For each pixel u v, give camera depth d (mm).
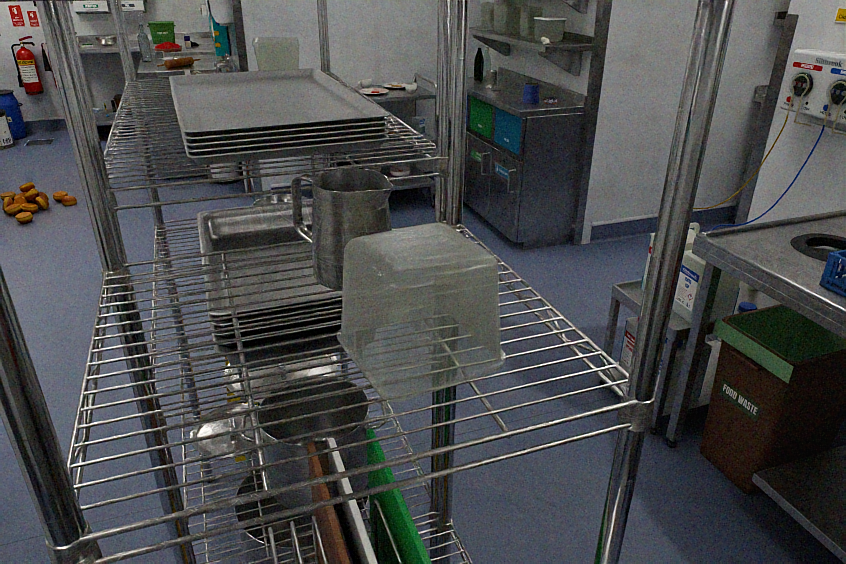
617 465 668
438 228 1089
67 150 6192
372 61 4685
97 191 826
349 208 775
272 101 1221
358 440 1363
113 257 869
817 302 1699
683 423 2398
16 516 2140
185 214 4660
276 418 1490
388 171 4950
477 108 4271
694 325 2214
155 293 1490
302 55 4501
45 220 4545
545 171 3905
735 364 2166
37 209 4669
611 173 4031
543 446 604
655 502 2204
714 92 490
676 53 3811
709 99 491
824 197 2436
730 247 2014
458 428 2548
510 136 3885
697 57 481
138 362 948
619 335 3181
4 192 5083
